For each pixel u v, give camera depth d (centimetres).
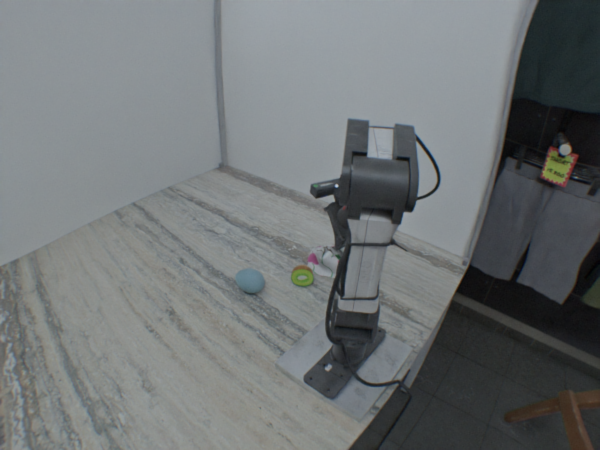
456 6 61.2
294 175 123.6
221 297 77.3
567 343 124.5
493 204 106.7
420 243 97.0
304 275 79.2
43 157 83.3
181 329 68.1
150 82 104.7
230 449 45.4
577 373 124.4
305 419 51.1
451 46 67.2
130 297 75.4
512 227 103.3
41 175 84.7
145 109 107.9
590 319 114.0
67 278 79.4
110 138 101.3
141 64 98.5
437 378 132.4
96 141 97.2
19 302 69.3
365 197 37.2
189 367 59.7
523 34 53.8
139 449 43.2
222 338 66.7
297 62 100.4
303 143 114.1
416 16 69.0
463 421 111.1
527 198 95.8
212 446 45.5
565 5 66.8
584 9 64.9
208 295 77.7
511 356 136.9
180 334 66.8
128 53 92.7
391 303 75.8
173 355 61.8
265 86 114.0
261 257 90.9
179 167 130.4
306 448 46.1
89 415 47.0
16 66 69.6
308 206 115.8
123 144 106.4
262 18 100.4
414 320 70.9
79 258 87.6
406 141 38.6
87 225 104.1
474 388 124.6
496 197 104.7
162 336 65.9
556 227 91.2
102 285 78.3
